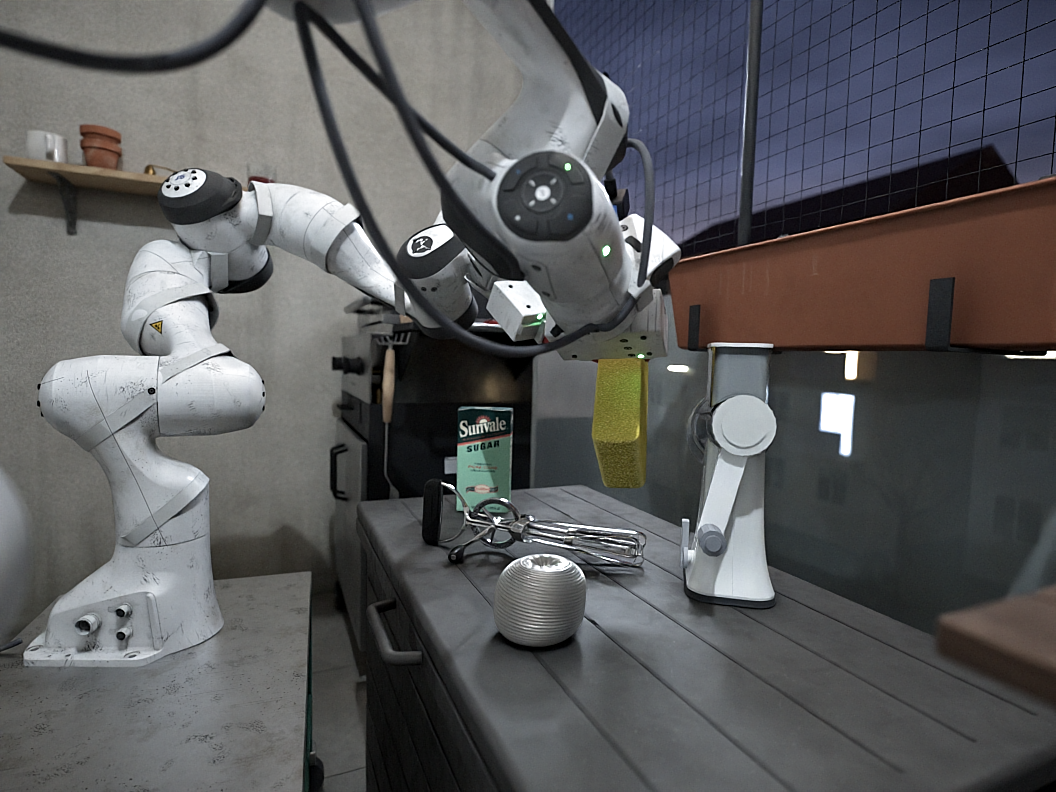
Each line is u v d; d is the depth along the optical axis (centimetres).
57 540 163.7
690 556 68.0
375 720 92.5
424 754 62.4
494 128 47.7
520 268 45.0
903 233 63.9
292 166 181.1
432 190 199.9
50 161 143.2
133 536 73.9
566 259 41.3
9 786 51.8
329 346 190.0
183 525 76.7
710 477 64.2
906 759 38.5
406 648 70.5
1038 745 40.3
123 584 74.2
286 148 180.0
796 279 77.6
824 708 44.1
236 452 181.0
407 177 196.0
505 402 148.7
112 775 53.5
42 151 145.3
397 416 137.4
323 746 120.2
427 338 138.9
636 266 52.0
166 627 74.8
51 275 158.4
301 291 185.1
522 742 39.2
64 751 56.5
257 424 182.9
